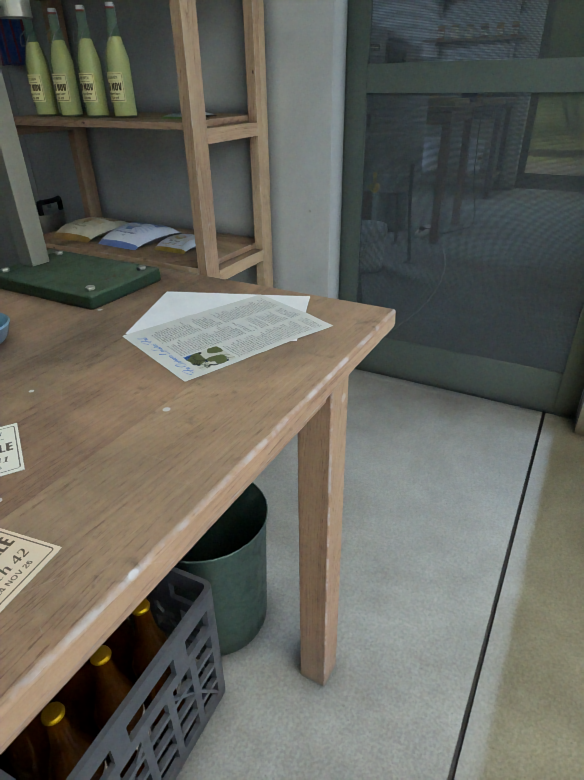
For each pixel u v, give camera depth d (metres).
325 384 0.537
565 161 1.494
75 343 0.620
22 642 0.290
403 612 1.171
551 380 1.786
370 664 1.068
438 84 1.551
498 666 1.060
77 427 0.469
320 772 0.904
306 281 1.972
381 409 1.887
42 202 2.171
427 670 1.055
